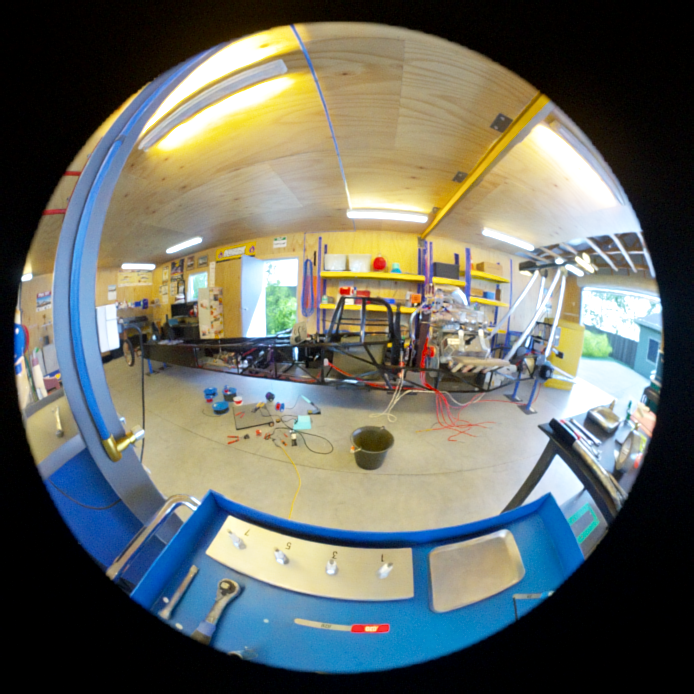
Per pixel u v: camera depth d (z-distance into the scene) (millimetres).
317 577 141
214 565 130
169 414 1634
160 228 2046
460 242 3196
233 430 1624
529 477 316
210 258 4026
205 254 4015
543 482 716
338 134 970
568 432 220
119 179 511
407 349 2040
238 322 4284
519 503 311
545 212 1090
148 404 1696
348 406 2228
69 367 91
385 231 3398
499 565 98
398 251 3474
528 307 3199
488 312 3434
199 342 2738
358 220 2970
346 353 1838
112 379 2018
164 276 4355
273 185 1760
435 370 1746
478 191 1403
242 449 1397
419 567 157
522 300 3201
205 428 1567
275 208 2414
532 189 877
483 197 1481
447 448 1437
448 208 1846
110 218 971
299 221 3019
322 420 1935
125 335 3359
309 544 198
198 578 91
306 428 1769
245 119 644
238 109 514
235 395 2191
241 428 1653
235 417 1811
